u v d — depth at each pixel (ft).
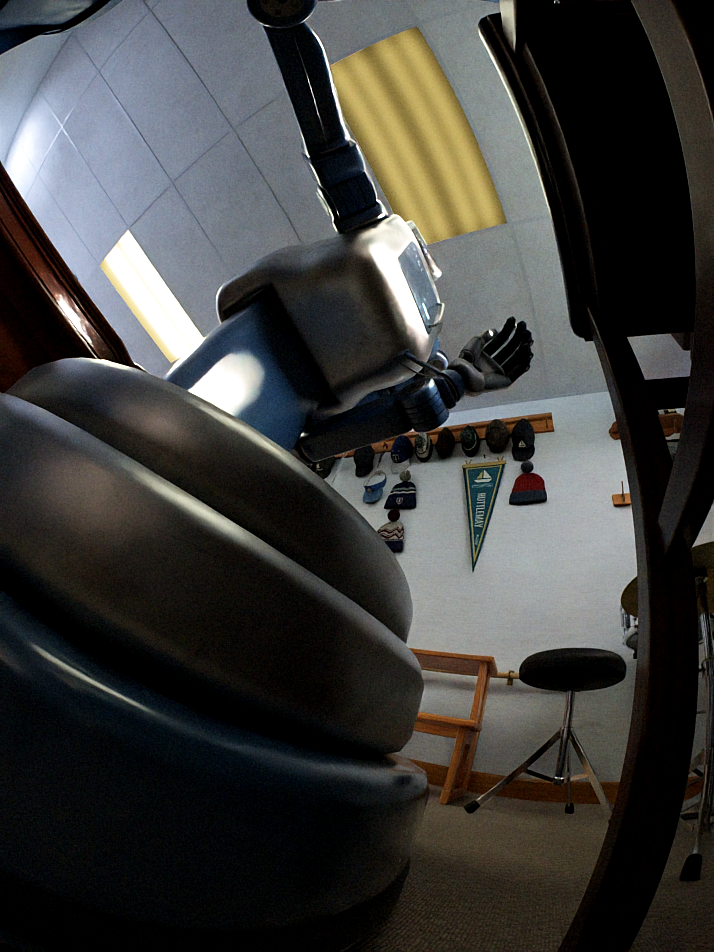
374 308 1.994
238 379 1.840
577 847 0.965
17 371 2.490
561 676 2.282
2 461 0.350
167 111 4.234
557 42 0.454
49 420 0.420
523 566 5.093
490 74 2.928
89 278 8.108
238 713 0.400
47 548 0.327
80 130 4.407
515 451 6.635
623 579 4.098
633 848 0.252
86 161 5.132
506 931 0.339
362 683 0.527
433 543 6.220
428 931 0.366
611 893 0.211
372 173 4.894
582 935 0.172
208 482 0.561
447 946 0.302
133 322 9.137
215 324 8.521
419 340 2.224
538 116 0.719
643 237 0.887
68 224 6.668
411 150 4.395
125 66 3.214
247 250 6.702
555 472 5.944
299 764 0.342
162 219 6.376
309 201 5.585
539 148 0.853
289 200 5.641
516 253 5.257
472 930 0.361
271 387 2.059
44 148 4.667
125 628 0.342
